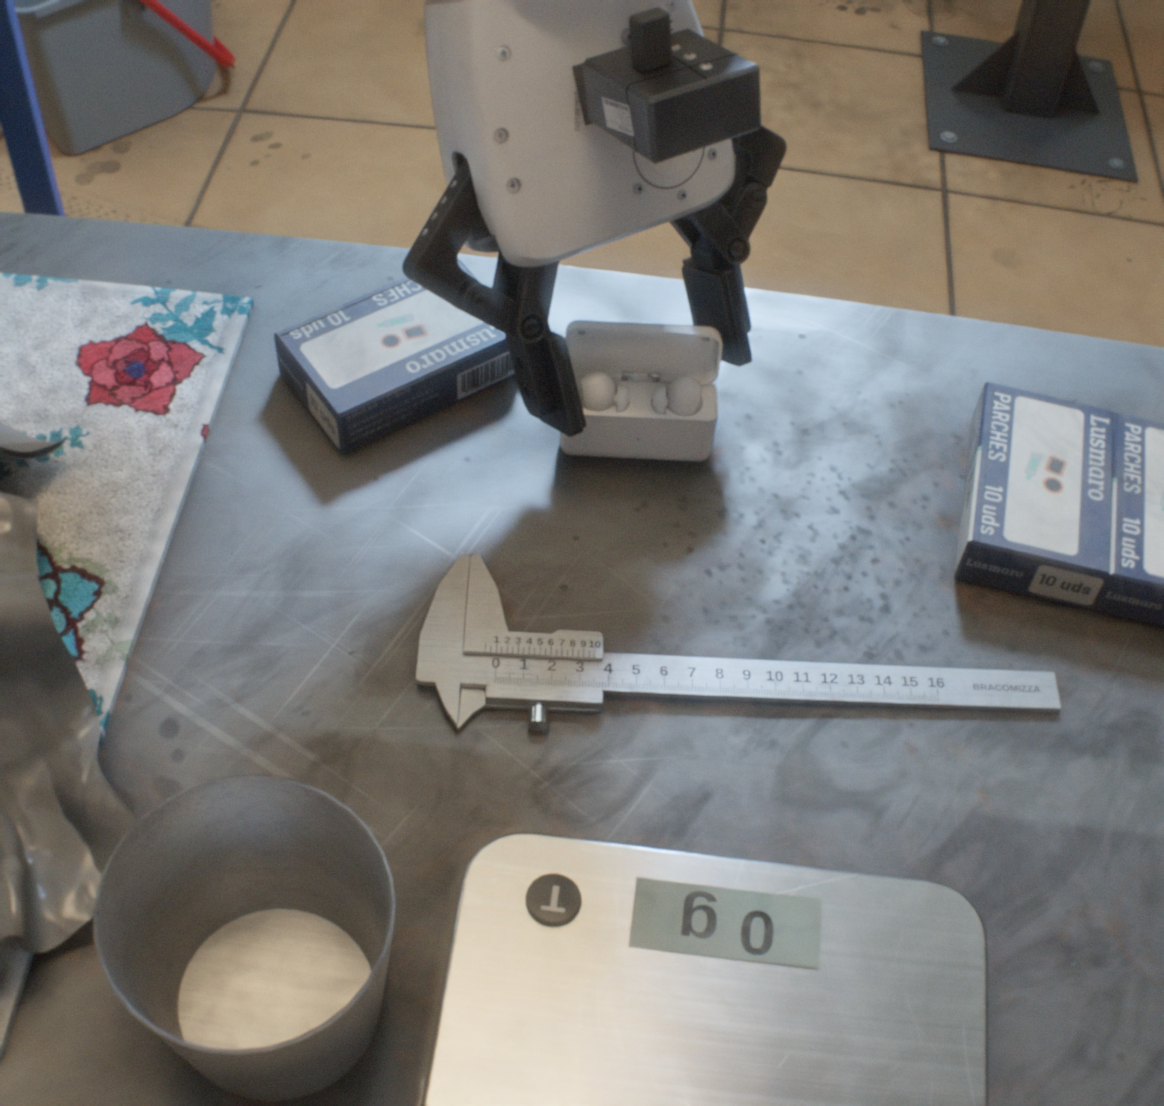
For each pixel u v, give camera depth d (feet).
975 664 1.810
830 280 6.380
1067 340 2.167
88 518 1.859
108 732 1.692
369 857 1.386
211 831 1.436
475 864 1.556
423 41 7.323
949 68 7.400
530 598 1.837
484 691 1.742
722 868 1.567
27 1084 1.436
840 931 1.529
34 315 2.074
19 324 2.062
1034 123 7.160
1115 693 1.793
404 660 1.774
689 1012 1.469
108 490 1.888
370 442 1.975
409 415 1.980
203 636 1.779
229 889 1.513
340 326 1.992
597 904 1.536
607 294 2.168
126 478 1.901
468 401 2.028
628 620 1.825
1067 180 6.929
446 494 1.929
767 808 1.679
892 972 1.503
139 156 6.689
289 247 2.200
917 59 7.465
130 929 1.377
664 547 1.895
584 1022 1.457
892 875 1.634
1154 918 1.612
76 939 1.537
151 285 2.139
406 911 1.582
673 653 1.799
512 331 1.775
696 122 1.498
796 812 1.677
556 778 1.689
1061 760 1.733
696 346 1.940
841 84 7.279
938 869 1.641
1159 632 1.853
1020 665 1.812
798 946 1.515
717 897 1.545
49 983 1.504
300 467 1.944
